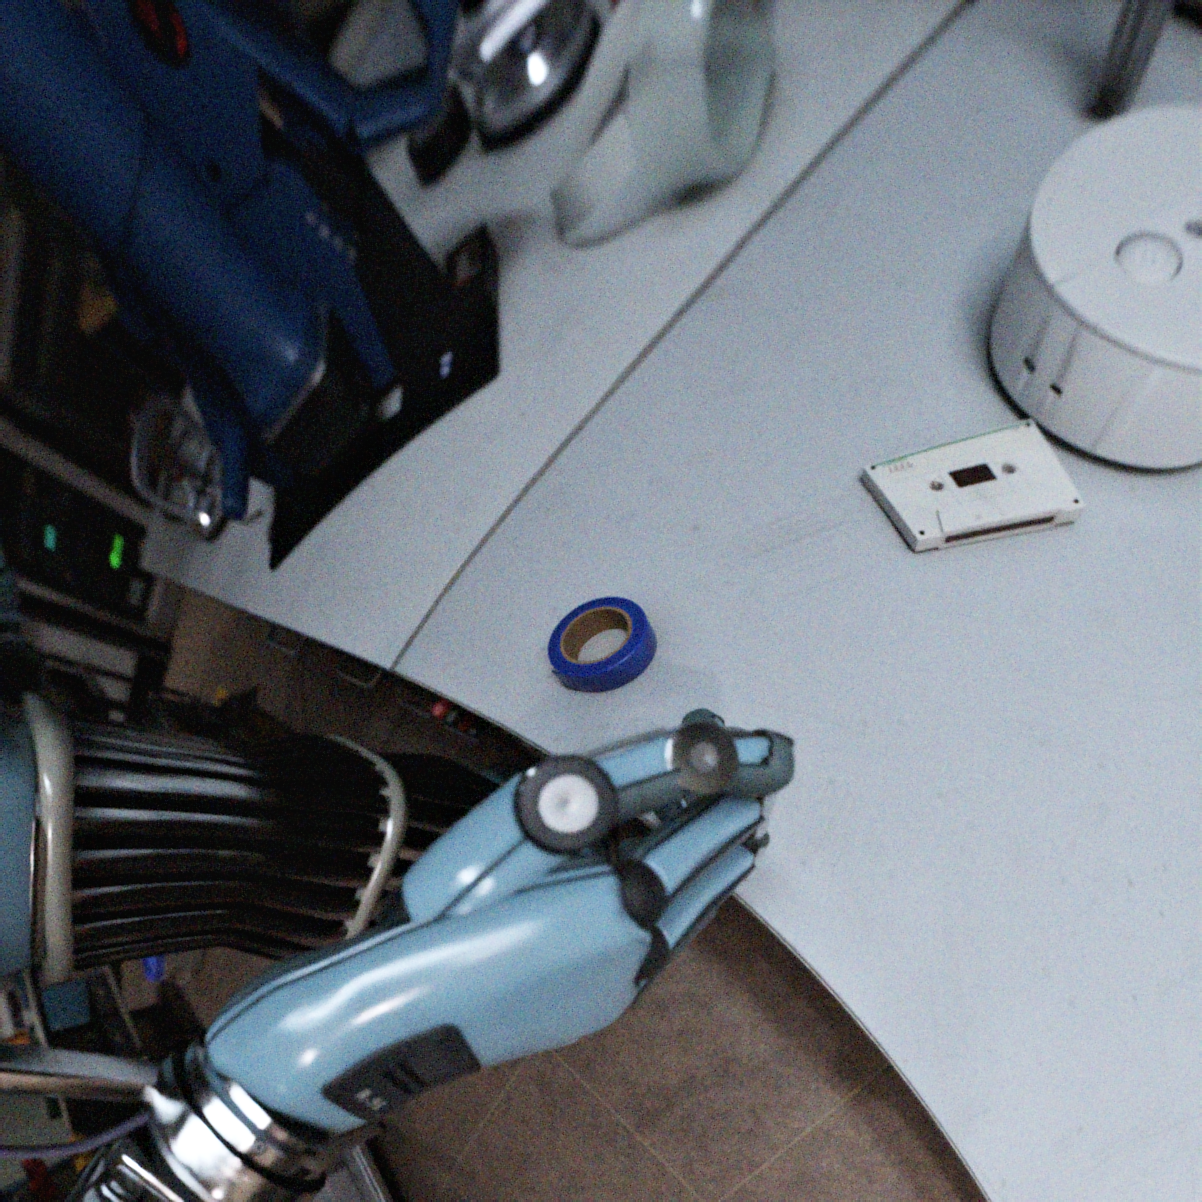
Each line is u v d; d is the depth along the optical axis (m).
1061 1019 0.160
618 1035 0.986
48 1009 1.387
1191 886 0.096
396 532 0.102
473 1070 0.126
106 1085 0.059
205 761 0.168
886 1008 0.193
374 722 0.763
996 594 0.068
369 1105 0.110
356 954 0.080
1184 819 0.083
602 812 0.079
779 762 0.079
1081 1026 0.156
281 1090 0.086
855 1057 0.842
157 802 0.155
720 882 0.122
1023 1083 0.180
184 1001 1.592
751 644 0.126
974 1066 0.188
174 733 0.154
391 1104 0.119
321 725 0.789
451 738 0.757
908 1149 0.879
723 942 0.830
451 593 0.131
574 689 0.159
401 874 0.416
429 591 0.131
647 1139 1.074
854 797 0.153
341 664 0.367
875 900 0.173
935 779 0.135
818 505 0.067
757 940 0.808
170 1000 1.656
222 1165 0.080
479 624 0.143
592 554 0.109
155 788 0.140
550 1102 1.116
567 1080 1.074
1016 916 0.149
